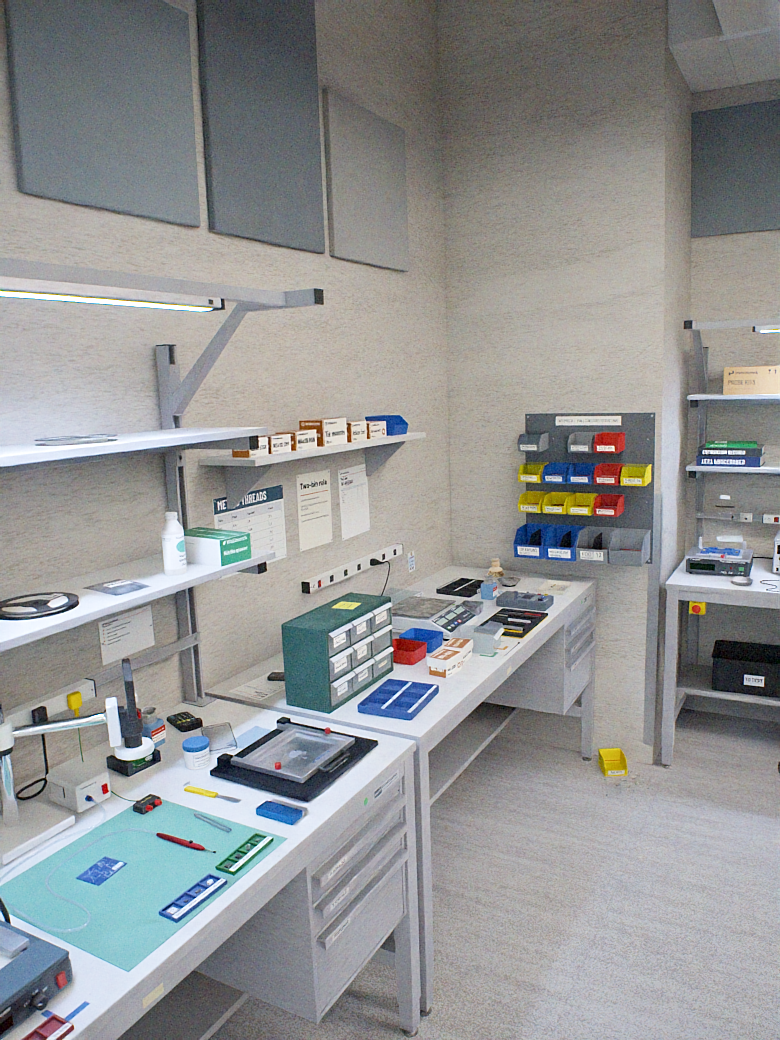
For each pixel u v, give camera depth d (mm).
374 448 3198
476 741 3396
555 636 3273
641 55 3202
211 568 1984
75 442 1685
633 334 3418
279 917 1723
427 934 2206
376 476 3322
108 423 2070
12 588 1844
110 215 2032
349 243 2991
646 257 3336
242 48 2394
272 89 2535
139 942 1316
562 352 3583
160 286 1586
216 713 2275
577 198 3432
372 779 1865
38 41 1776
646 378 3423
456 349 3831
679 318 3688
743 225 3755
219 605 2497
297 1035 2199
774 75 3552
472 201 3665
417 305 3564
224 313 2442
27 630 1507
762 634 4059
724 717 4179
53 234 1885
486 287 3704
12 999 1118
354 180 2997
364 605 2440
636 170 3293
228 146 2369
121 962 1268
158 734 2062
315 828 1661
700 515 4062
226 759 1899
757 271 3785
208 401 2402
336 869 1719
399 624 2916
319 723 2185
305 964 1709
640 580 3585
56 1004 1178
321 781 1822
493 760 3820
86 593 1776
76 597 1694
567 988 2339
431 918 2224
